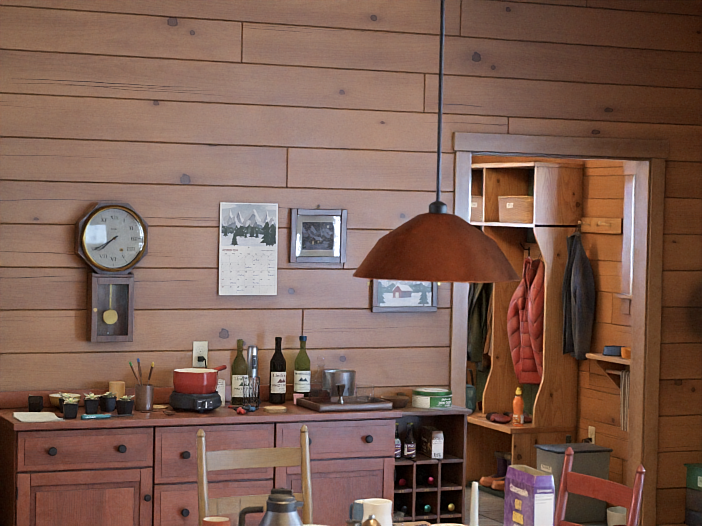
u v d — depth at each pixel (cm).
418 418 797.4
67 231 727.8
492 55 807.2
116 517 692.6
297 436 722.7
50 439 679.8
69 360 730.4
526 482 462.4
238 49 755.7
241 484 713.6
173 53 743.7
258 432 715.5
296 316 771.9
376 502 497.6
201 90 749.6
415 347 797.2
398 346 793.2
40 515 679.9
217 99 752.7
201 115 750.0
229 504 559.6
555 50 820.9
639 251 851.8
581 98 827.8
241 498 561.9
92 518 688.6
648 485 850.2
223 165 755.1
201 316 753.6
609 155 833.0
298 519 447.7
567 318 1008.6
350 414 730.4
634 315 855.6
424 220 424.9
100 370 736.1
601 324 1003.8
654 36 843.2
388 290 788.6
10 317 719.4
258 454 566.7
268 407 727.3
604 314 1000.8
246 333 762.5
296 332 772.2
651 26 842.2
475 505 418.1
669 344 853.9
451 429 786.6
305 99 769.6
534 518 458.4
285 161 766.9
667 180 849.5
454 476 783.4
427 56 793.4
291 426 721.7
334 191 777.0
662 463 854.8
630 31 837.5
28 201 720.6
